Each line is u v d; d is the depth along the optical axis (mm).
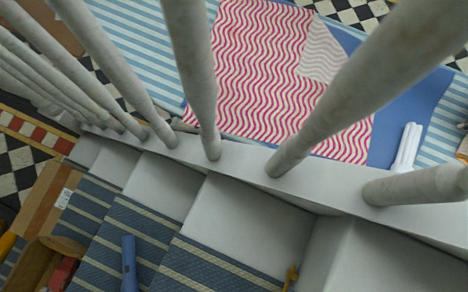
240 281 553
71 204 997
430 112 609
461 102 616
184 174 815
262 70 623
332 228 483
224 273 556
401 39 104
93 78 456
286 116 602
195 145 615
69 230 979
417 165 586
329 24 651
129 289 705
